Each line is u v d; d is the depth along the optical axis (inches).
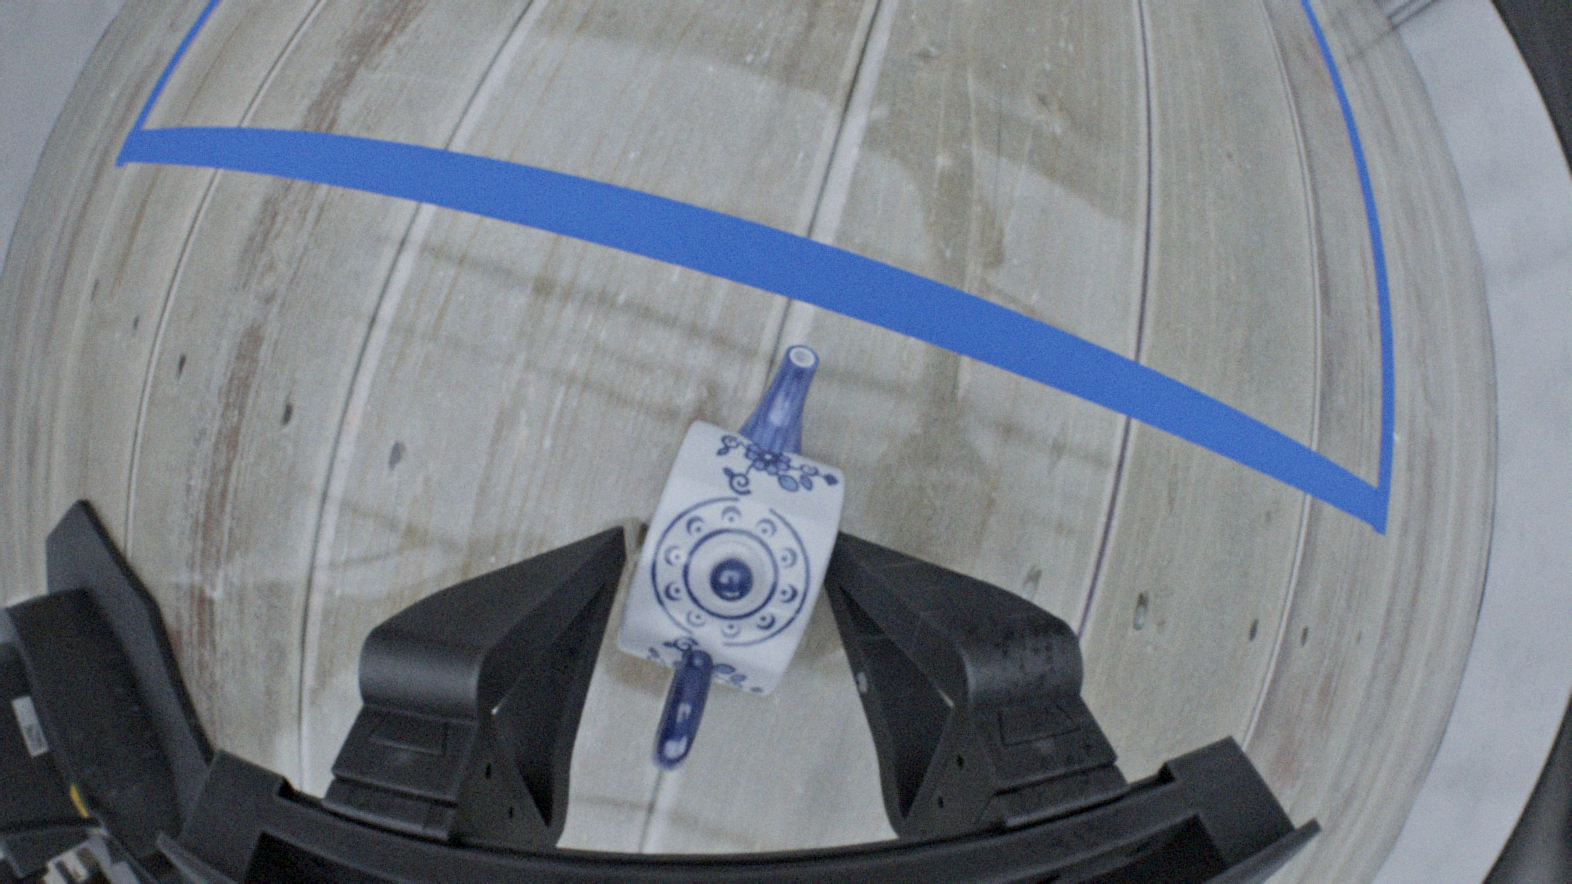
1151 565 6.55
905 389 6.35
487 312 5.91
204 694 4.88
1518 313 7.56
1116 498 6.56
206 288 5.41
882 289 6.42
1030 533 6.38
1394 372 7.75
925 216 6.57
